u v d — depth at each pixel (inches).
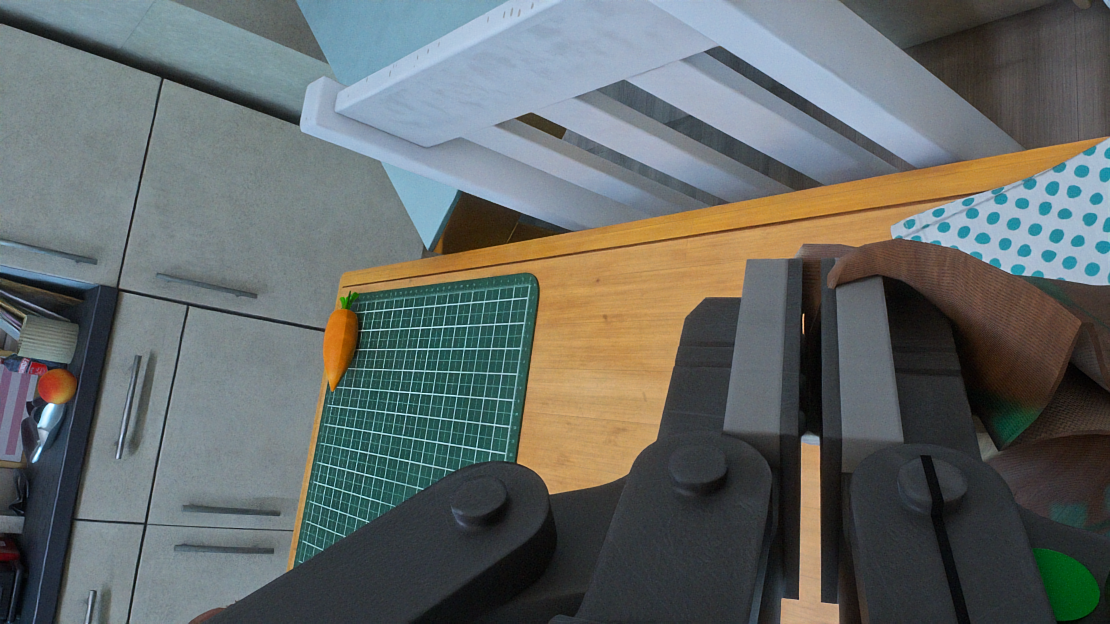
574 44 19.10
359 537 2.81
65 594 66.65
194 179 75.42
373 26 48.39
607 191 29.94
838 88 17.91
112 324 70.42
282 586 2.67
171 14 65.06
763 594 2.83
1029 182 17.88
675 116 71.14
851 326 3.47
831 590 3.31
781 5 16.21
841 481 2.97
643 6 17.01
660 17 17.33
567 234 31.22
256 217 78.65
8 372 81.23
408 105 24.61
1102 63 44.83
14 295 77.96
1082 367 3.60
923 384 3.33
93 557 68.18
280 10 67.95
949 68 52.19
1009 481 5.31
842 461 2.96
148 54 72.83
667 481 2.80
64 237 68.60
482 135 26.29
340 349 41.44
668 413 3.41
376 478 38.18
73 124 69.57
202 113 76.29
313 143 82.72
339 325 41.90
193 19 65.50
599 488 3.10
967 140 20.81
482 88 22.44
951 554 2.36
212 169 76.48
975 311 3.50
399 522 2.84
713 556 2.50
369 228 85.79
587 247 29.85
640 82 20.67
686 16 15.99
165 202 73.75
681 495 2.73
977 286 3.45
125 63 75.26
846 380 3.17
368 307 42.64
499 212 38.40
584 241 30.11
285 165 80.77
